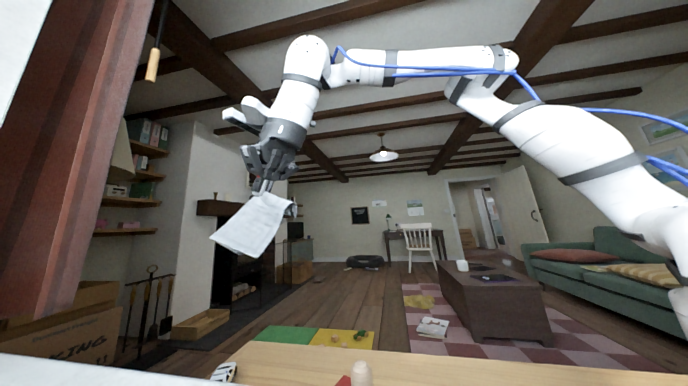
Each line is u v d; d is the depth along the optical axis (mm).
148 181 1792
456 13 1018
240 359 409
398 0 897
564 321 1417
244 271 2223
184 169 1764
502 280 1320
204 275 1758
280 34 1029
